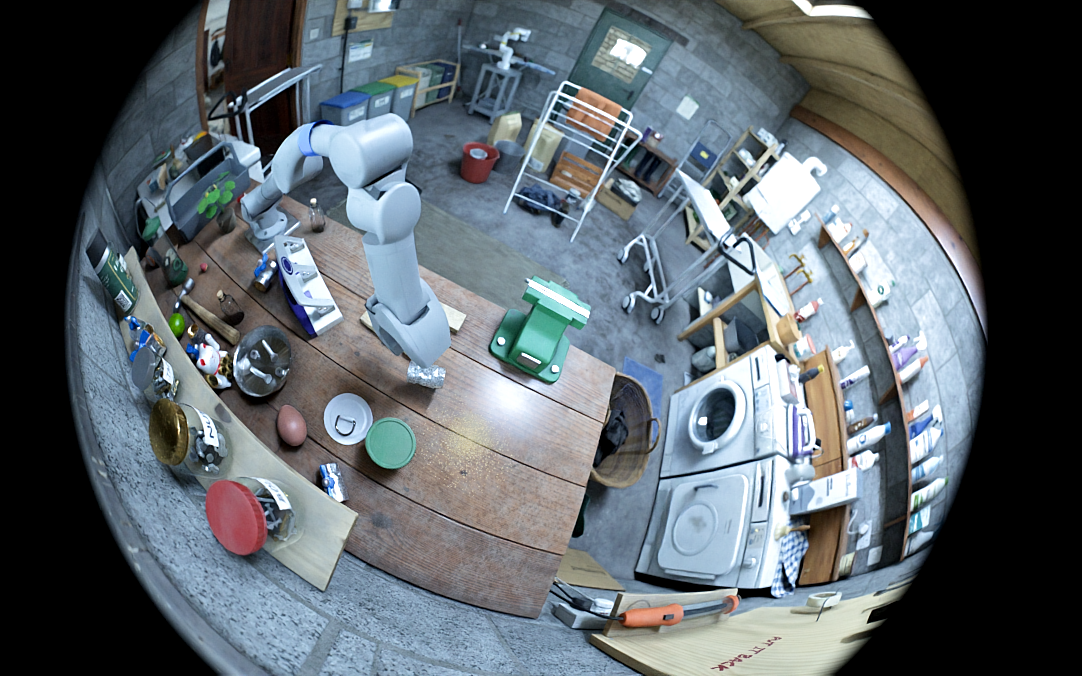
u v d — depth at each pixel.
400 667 0.115
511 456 0.536
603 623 0.374
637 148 3.205
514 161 2.388
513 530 0.463
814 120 1.415
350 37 1.301
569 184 2.795
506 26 2.411
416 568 0.370
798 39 0.722
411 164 2.191
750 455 1.004
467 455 0.510
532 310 0.600
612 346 1.932
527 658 0.211
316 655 0.071
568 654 0.238
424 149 2.363
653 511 1.410
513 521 0.472
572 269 2.162
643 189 3.507
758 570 0.584
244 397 0.383
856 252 1.030
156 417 0.102
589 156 3.436
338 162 0.217
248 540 0.114
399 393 0.521
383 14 1.340
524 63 2.515
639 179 3.426
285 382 0.428
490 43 2.664
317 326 0.498
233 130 1.285
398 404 0.511
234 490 0.130
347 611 0.172
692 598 0.356
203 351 0.303
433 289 0.657
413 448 0.422
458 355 0.602
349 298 0.572
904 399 0.460
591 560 1.099
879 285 0.743
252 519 0.127
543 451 0.562
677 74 2.298
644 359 1.980
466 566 0.401
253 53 0.751
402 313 0.363
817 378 1.097
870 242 0.887
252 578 0.108
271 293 0.499
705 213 1.546
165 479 0.093
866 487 0.514
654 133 3.015
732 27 1.410
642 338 2.072
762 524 0.721
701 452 1.332
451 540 0.419
